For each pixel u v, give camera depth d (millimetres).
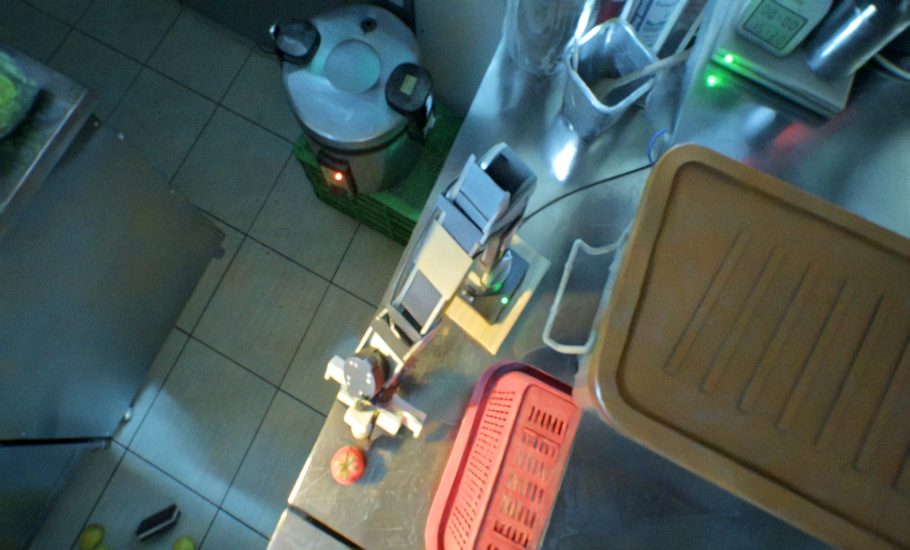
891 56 613
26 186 974
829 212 399
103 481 1605
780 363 371
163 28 2078
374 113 1254
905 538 340
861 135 582
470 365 930
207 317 1754
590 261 989
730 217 402
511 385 673
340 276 1803
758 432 357
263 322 1753
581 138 1063
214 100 1990
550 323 501
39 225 1040
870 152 576
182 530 1571
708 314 380
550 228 1006
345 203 1774
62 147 1015
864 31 511
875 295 386
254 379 1700
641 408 360
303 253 1824
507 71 1105
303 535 848
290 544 844
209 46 2058
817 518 338
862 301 385
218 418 1664
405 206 1545
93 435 1459
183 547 1503
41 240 1057
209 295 1776
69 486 1600
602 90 1019
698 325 375
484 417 745
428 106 1280
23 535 1397
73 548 1552
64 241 1112
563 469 480
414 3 1342
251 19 1795
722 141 577
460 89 1568
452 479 727
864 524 342
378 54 1300
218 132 1952
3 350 1070
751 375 368
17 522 1356
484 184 515
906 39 597
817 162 572
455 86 1568
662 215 401
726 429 357
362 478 874
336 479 873
